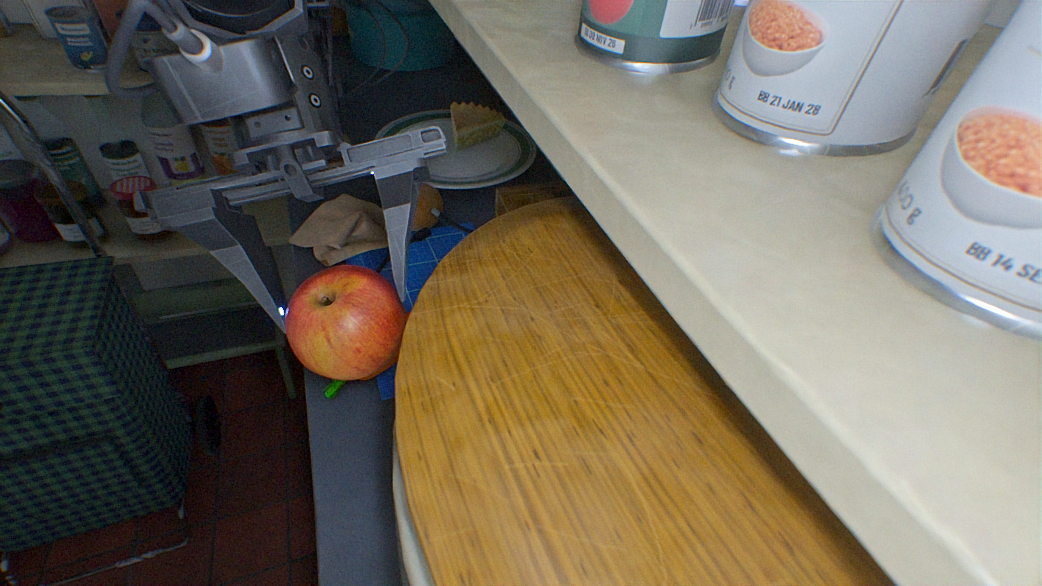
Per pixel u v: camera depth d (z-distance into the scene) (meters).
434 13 1.148
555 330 0.258
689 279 0.168
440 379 0.240
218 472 1.441
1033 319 0.150
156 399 1.176
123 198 1.221
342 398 0.558
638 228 0.190
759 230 0.184
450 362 0.245
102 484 1.126
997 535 0.113
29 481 1.065
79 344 0.915
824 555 0.189
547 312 0.268
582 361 0.244
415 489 0.209
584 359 0.245
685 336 0.255
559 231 0.321
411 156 0.327
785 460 0.211
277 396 1.615
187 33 0.208
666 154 0.220
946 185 0.156
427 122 0.991
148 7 0.189
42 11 1.131
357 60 1.218
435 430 0.223
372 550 0.452
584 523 0.193
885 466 0.122
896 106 0.212
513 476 0.205
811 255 0.175
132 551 1.303
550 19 0.338
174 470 1.223
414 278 0.695
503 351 0.249
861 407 0.132
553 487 0.202
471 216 0.807
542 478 0.204
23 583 1.260
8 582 1.262
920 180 0.166
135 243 1.297
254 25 0.297
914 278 0.165
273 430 1.533
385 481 0.494
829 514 0.198
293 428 1.539
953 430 0.129
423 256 0.729
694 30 0.272
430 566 0.192
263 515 1.363
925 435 0.128
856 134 0.217
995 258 0.149
